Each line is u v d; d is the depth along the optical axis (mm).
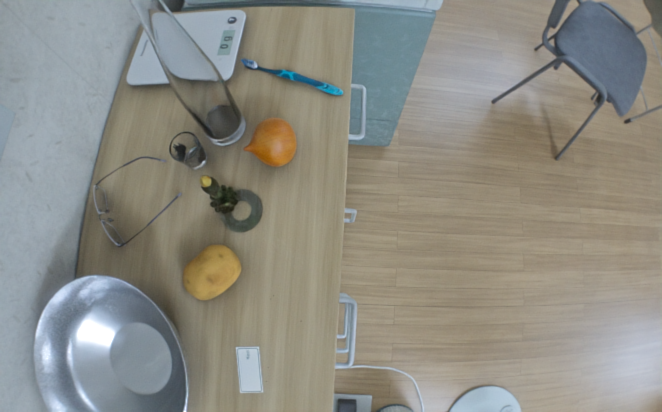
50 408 352
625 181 1436
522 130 1492
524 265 1347
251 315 488
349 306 682
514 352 1262
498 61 1583
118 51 578
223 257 459
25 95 370
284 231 517
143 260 505
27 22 343
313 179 535
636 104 1548
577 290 1317
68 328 423
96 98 537
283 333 482
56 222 461
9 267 361
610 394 1195
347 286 1334
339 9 617
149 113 566
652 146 1486
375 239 1377
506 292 1322
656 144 1490
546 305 1305
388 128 1268
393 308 1313
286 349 476
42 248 429
